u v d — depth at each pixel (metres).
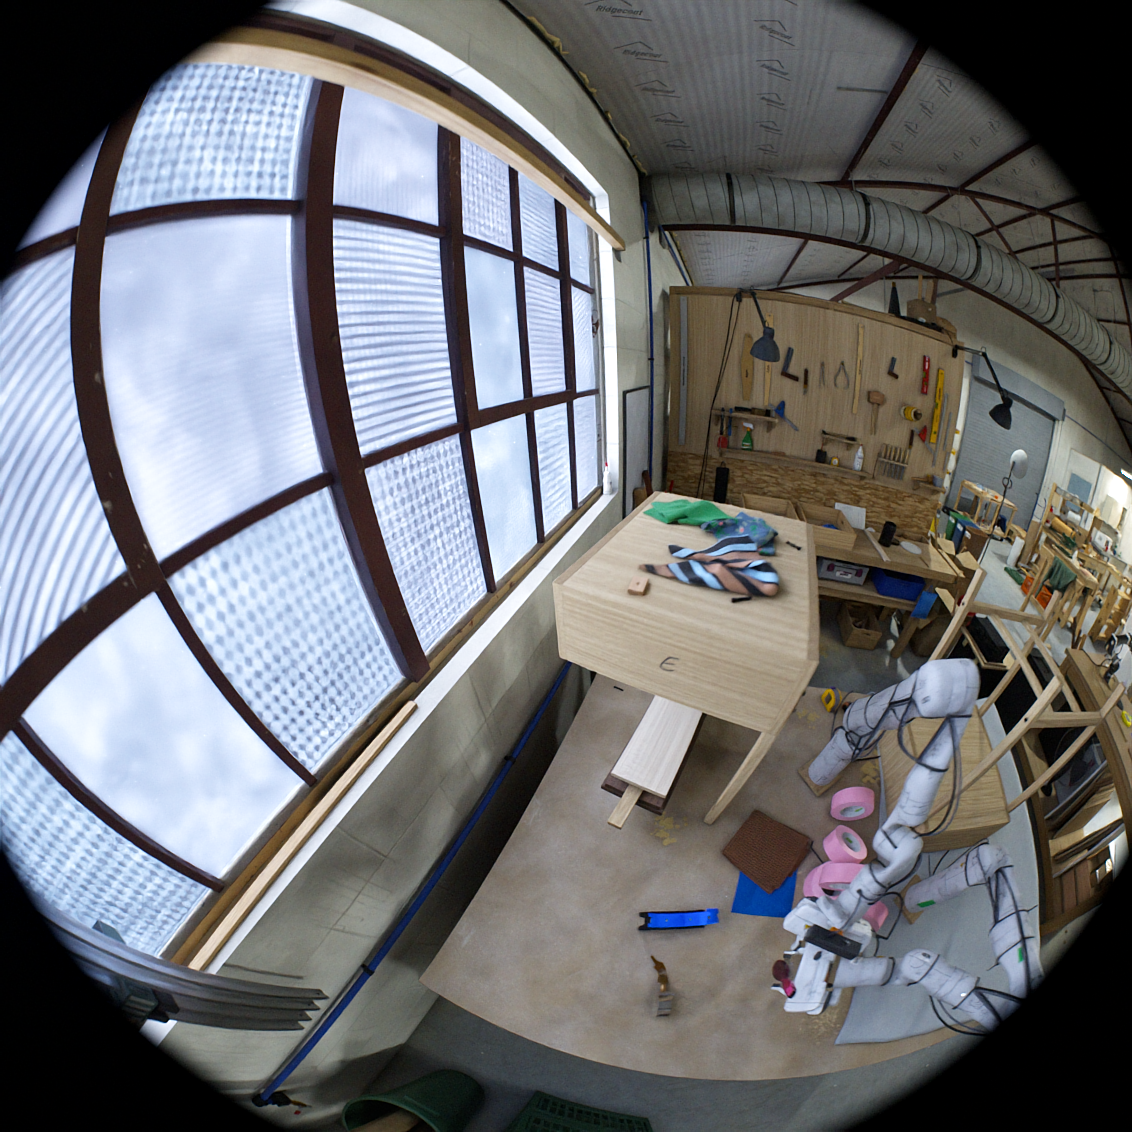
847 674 2.101
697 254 2.982
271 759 0.407
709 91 0.543
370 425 0.538
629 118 0.801
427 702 0.692
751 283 4.484
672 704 0.897
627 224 1.248
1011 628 1.905
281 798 0.413
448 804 0.754
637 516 0.791
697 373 2.383
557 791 0.898
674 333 2.290
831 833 0.595
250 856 0.309
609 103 0.683
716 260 3.232
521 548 1.128
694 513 0.754
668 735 0.814
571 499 1.441
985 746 0.502
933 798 0.286
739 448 2.539
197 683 0.299
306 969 0.262
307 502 0.457
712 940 0.477
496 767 0.978
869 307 3.948
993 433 3.488
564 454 1.304
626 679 0.598
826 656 2.294
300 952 0.271
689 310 2.149
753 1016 0.263
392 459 0.602
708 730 1.032
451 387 0.700
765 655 0.424
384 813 0.545
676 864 0.676
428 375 0.631
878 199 0.776
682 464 2.806
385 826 0.545
